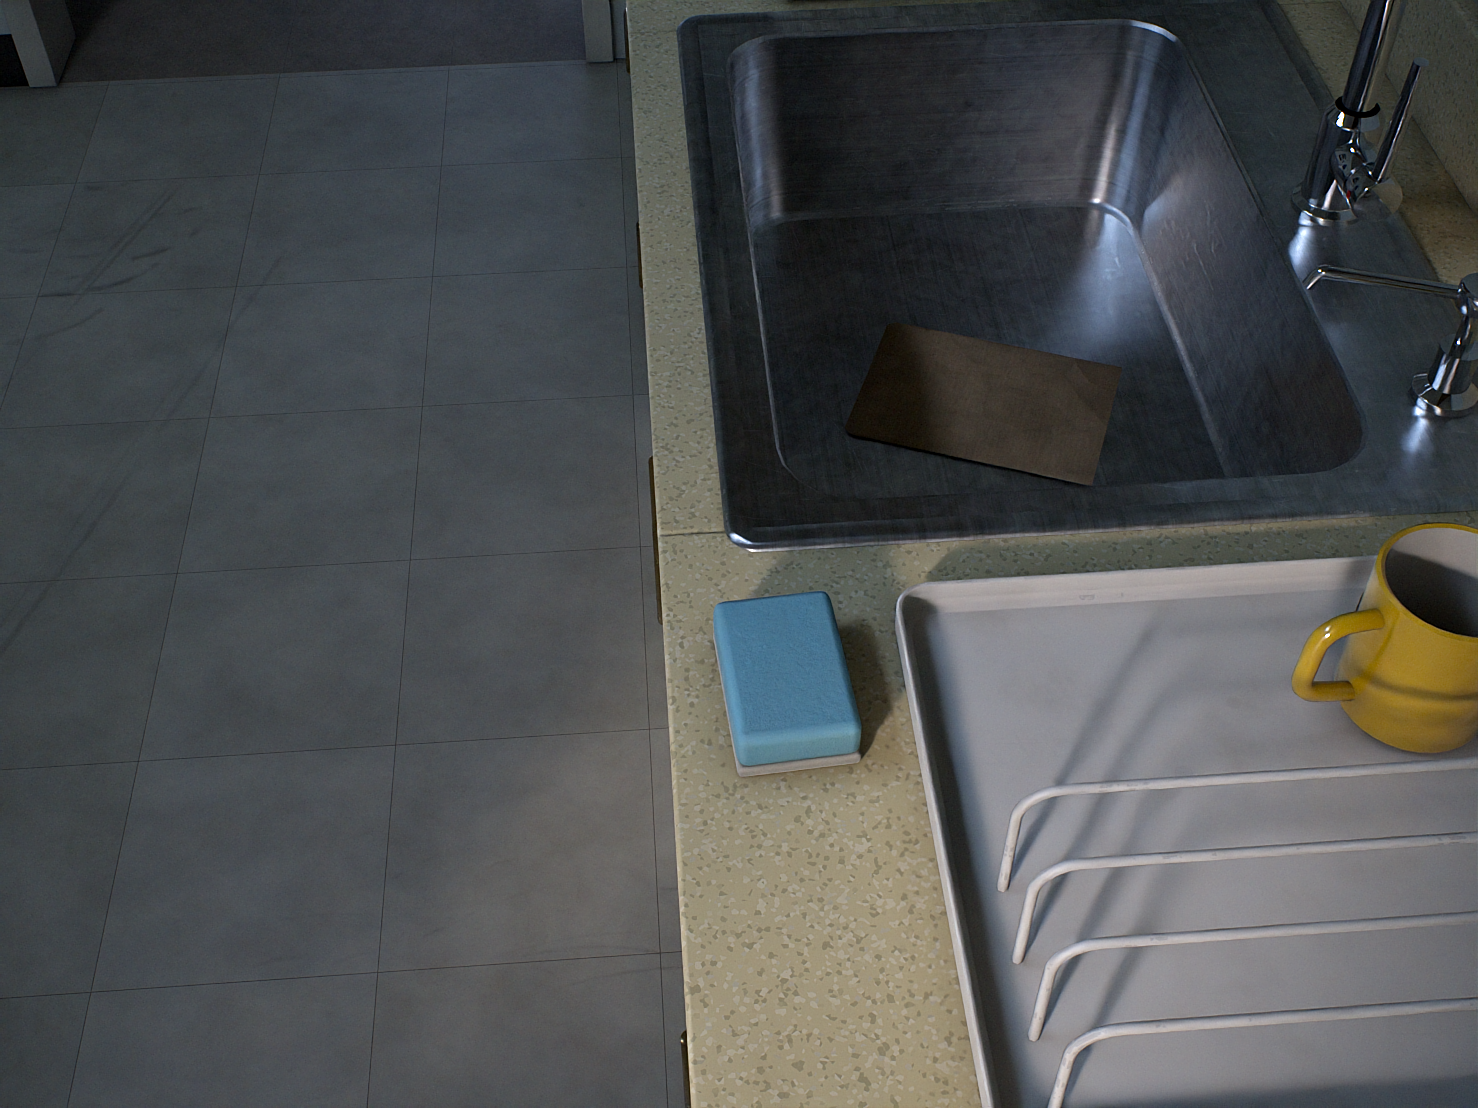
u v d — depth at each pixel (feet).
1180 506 3.346
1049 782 2.893
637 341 8.365
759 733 2.856
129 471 7.753
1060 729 2.971
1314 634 2.801
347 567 7.334
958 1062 2.558
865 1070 2.550
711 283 3.838
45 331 8.445
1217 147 4.296
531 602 7.189
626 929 6.108
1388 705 2.868
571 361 8.264
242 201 9.194
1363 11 4.554
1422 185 4.107
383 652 7.005
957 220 4.956
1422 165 4.165
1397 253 3.908
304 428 7.945
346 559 7.367
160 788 6.543
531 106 9.821
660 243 3.966
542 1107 5.648
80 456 7.823
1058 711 2.998
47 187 9.295
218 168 9.410
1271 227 3.987
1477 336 3.717
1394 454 3.449
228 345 8.363
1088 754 2.933
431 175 9.351
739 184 4.112
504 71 10.084
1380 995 2.616
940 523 3.315
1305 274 3.856
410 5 10.621
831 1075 2.545
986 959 2.662
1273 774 2.568
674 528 3.330
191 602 7.201
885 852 2.814
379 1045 5.804
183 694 6.860
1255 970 2.647
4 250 8.905
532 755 6.640
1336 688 2.916
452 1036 5.826
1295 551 3.278
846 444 4.304
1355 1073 2.528
